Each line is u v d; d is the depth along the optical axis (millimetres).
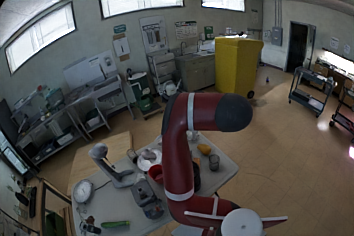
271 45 4229
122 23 1914
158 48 2643
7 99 778
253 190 1324
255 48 2105
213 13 2822
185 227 643
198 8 2546
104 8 1539
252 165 1583
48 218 659
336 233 545
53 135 1990
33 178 1351
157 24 2258
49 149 1622
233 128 316
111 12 1678
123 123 2557
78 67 1837
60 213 846
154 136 2179
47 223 590
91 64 1986
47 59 1291
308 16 2327
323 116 2117
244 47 2028
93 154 554
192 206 417
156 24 2295
